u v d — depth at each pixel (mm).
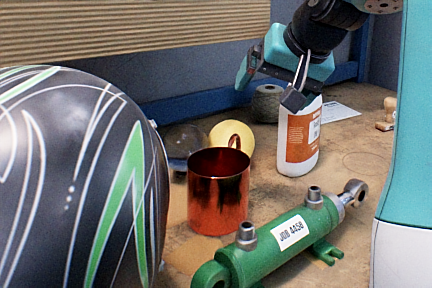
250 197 655
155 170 378
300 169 717
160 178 388
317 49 526
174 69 897
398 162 220
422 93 204
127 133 357
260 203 640
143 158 362
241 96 987
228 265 441
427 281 192
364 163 786
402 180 214
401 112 220
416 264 196
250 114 992
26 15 483
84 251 291
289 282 489
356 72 1285
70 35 520
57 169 293
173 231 565
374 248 228
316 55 531
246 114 990
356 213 630
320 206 534
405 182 212
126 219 324
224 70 989
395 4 430
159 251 386
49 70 369
